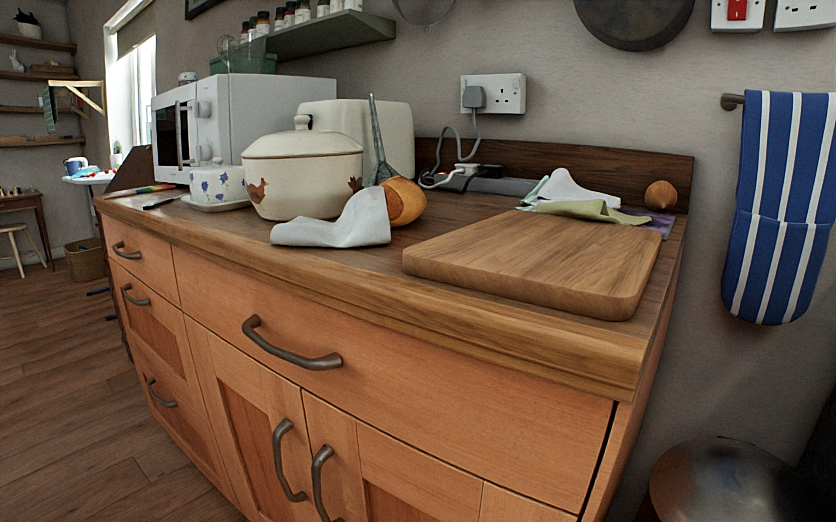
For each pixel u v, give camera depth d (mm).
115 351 1869
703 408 783
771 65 576
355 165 614
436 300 337
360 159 629
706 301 746
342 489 538
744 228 603
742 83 613
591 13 681
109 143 2744
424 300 341
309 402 521
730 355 731
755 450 494
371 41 1052
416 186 605
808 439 655
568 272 335
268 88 914
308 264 422
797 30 538
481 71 918
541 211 583
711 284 734
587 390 281
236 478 819
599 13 672
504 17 851
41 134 3107
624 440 324
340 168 588
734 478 439
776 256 573
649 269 362
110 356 1815
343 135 618
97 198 964
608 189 803
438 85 991
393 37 1019
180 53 1737
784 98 527
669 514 434
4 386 1469
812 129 510
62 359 1724
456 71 954
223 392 720
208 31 1548
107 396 1498
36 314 2190
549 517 341
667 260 436
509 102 864
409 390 404
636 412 385
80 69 3071
